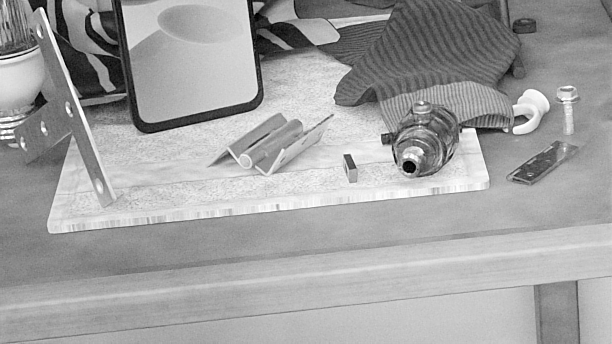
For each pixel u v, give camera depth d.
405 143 0.844
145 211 0.833
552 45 1.051
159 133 0.927
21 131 0.892
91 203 0.844
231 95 0.940
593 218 0.819
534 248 0.799
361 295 0.791
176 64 0.917
